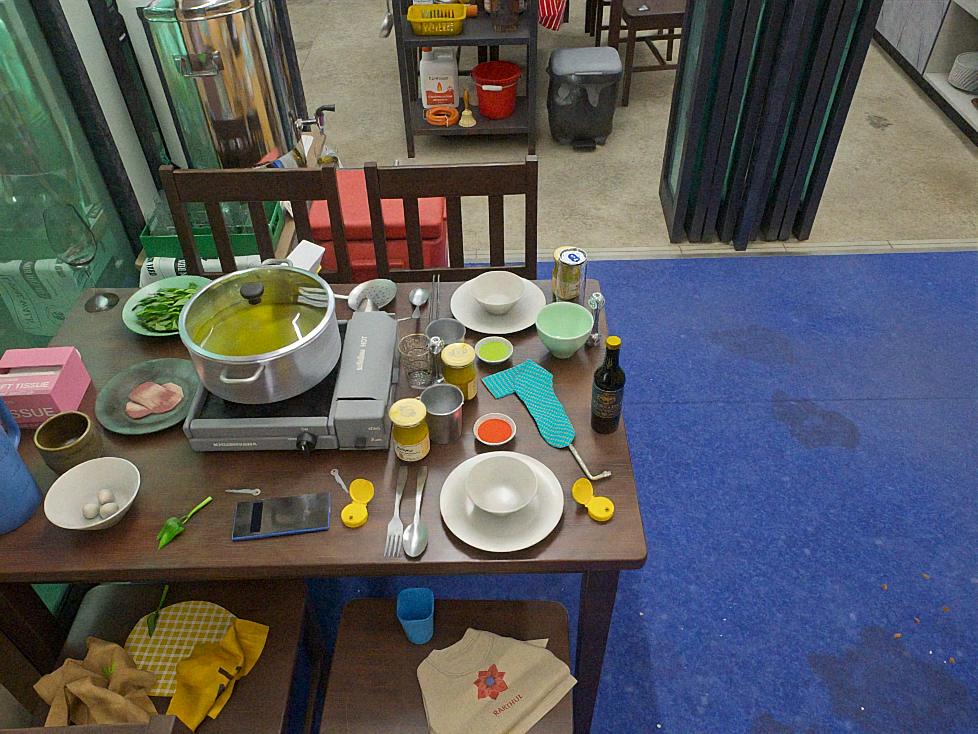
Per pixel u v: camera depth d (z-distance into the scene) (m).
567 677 1.367
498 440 1.356
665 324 2.753
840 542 2.083
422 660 1.398
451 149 3.740
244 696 1.360
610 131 3.674
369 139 3.833
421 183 1.876
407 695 1.353
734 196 2.958
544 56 4.532
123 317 1.598
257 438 1.332
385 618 1.460
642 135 3.796
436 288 1.705
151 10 1.914
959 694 1.788
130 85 2.210
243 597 1.500
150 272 2.123
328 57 4.592
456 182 1.877
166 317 1.604
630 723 1.751
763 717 1.756
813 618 1.926
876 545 2.075
